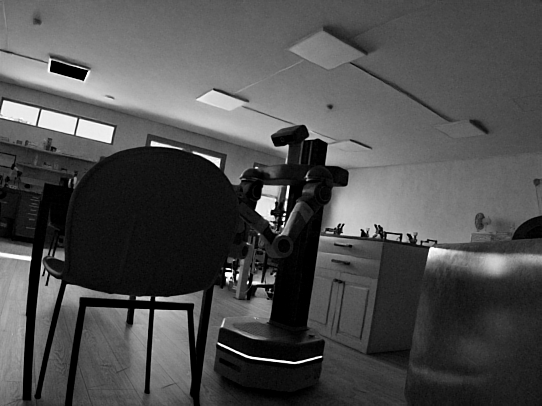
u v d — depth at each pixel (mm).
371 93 4564
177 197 955
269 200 8720
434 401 680
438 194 6951
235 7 3143
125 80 5235
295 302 1810
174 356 1848
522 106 3989
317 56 3786
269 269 8516
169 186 932
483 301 562
